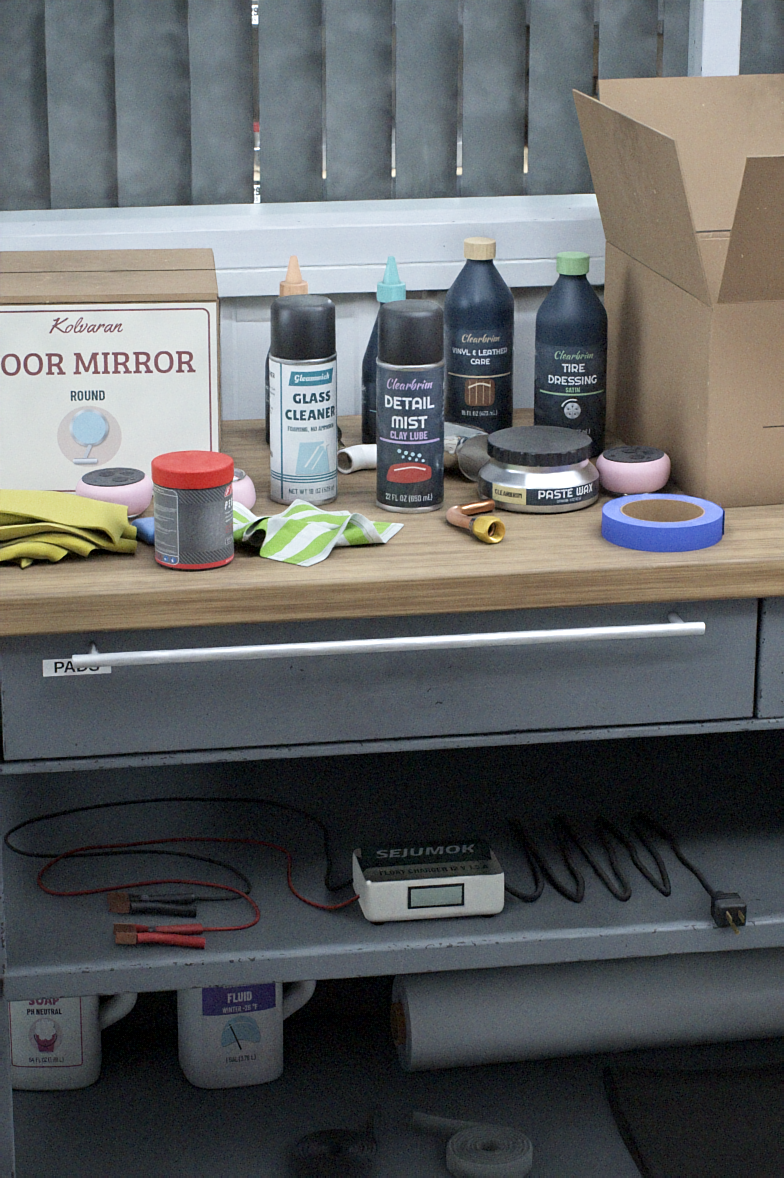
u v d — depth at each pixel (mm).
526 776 3305
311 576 2729
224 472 2726
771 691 2863
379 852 2962
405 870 3002
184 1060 3330
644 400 3095
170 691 2756
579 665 2817
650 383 3072
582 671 2819
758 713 2869
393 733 2806
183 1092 3307
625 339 3143
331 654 2771
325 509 2935
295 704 2781
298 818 3187
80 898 2986
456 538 2843
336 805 3222
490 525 2838
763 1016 3380
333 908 2950
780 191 2799
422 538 2843
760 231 2826
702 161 3210
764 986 3377
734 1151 3164
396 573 2738
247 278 3242
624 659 2823
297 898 2987
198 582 2711
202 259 3067
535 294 3324
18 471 2954
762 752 3376
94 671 2737
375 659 2780
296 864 3069
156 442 2956
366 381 3132
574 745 3396
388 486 2921
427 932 2910
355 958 2873
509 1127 3232
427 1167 3147
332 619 2733
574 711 2830
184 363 2934
